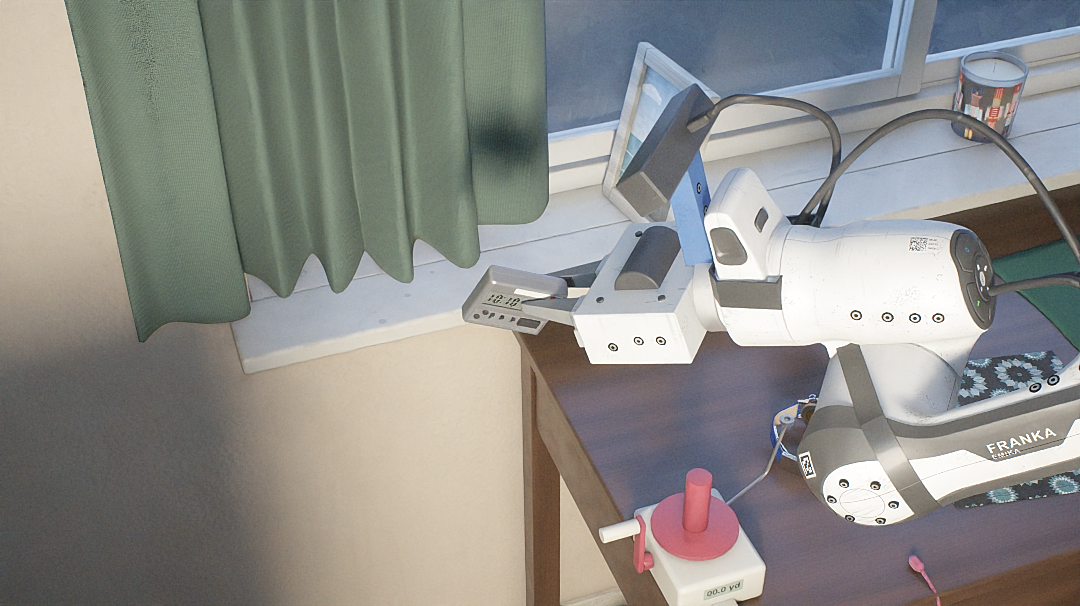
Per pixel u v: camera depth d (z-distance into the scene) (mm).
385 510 1737
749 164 1679
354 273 1384
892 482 874
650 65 1506
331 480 1670
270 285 1365
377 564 1794
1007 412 834
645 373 1485
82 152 1291
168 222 1253
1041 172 1658
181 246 1267
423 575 1840
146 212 1247
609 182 1605
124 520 1591
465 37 1319
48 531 1560
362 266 1512
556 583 1855
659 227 1007
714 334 1538
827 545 1282
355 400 1604
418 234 1431
